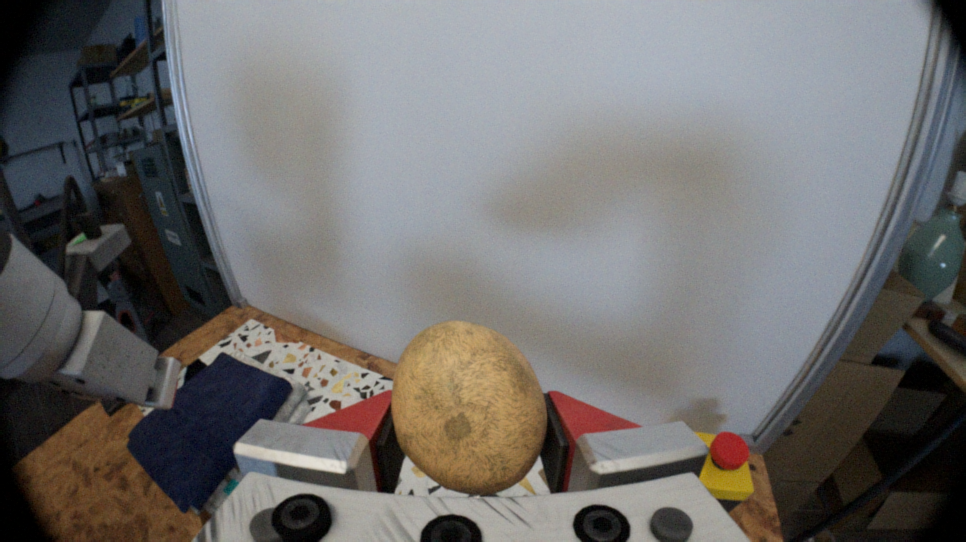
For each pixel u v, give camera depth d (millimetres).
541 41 217
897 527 394
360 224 360
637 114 218
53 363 82
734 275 243
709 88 190
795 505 566
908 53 109
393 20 242
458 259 334
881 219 166
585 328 320
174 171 1061
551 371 362
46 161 1799
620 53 202
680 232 246
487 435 61
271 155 363
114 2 1312
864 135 152
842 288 204
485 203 296
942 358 276
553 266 301
